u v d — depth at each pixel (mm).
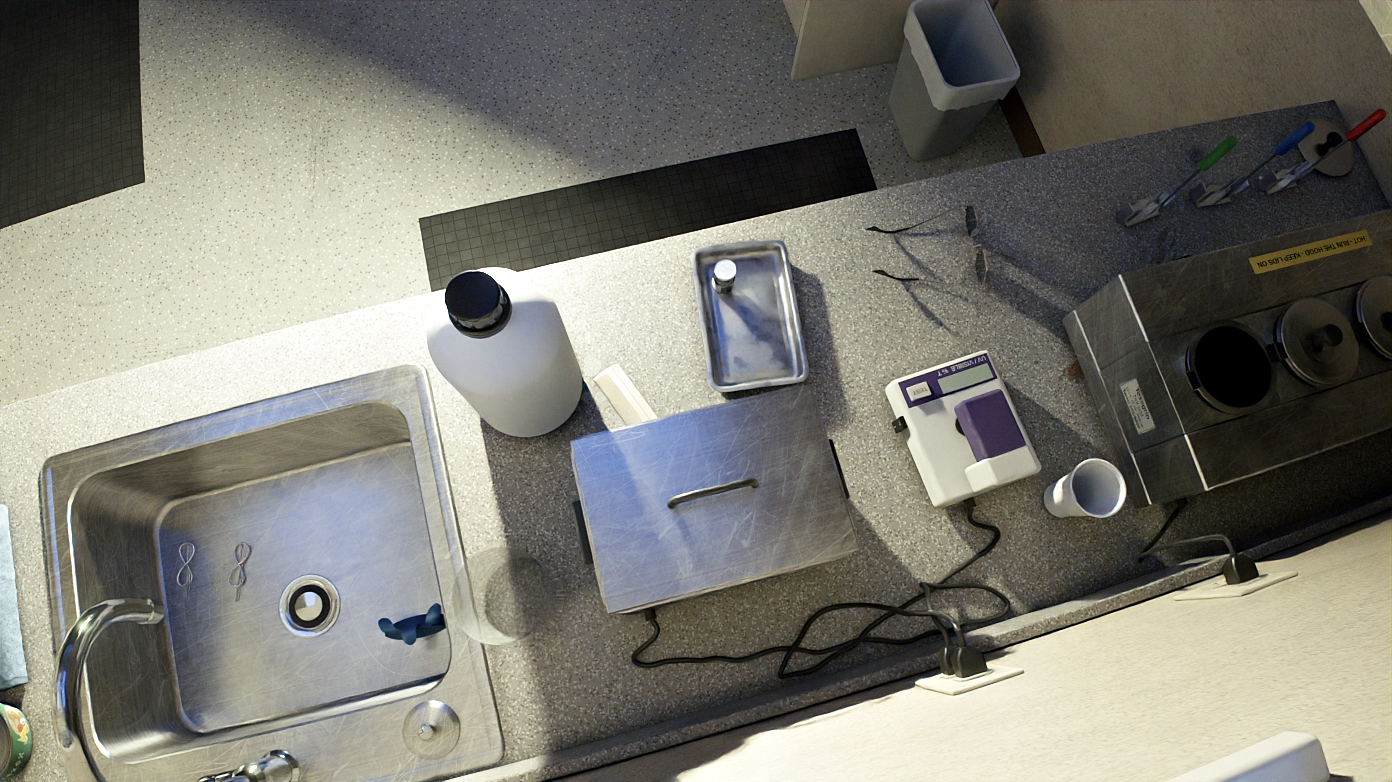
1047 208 1127
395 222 2073
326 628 1107
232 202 2074
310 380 1024
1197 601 779
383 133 2140
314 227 2062
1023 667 728
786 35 2265
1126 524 1015
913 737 580
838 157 2156
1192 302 917
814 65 2176
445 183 2107
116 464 984
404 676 1097
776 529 823
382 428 1112
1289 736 284
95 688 925
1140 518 1017
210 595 1113
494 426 981
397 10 2246
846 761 566
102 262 2019
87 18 2208
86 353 1954
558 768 826
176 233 2046
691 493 798
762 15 2280
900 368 1057
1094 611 886
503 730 926
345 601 1119
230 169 2099
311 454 1130
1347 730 315
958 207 1107
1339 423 886
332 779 901
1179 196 1142
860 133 2190
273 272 2027
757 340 1055
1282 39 1273
